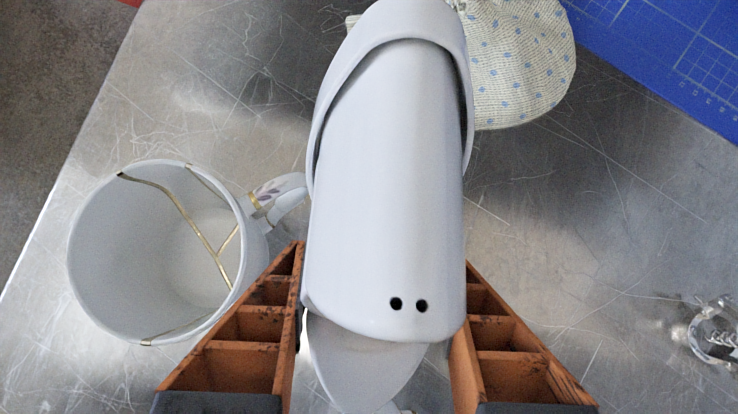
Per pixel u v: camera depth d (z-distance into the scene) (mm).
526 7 352
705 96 348
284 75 362
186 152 357
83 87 1321
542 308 335
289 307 152
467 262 175
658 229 339
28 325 344
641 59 353
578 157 347
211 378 145
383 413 279
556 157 348
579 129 350
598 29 357
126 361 339
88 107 1313
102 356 340
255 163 354
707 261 336
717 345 328
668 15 356
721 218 339
